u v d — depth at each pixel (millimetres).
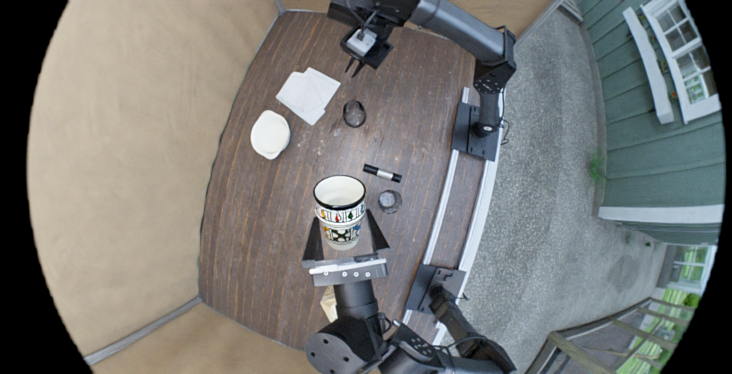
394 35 790
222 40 555
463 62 785
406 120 754
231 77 685
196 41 441
